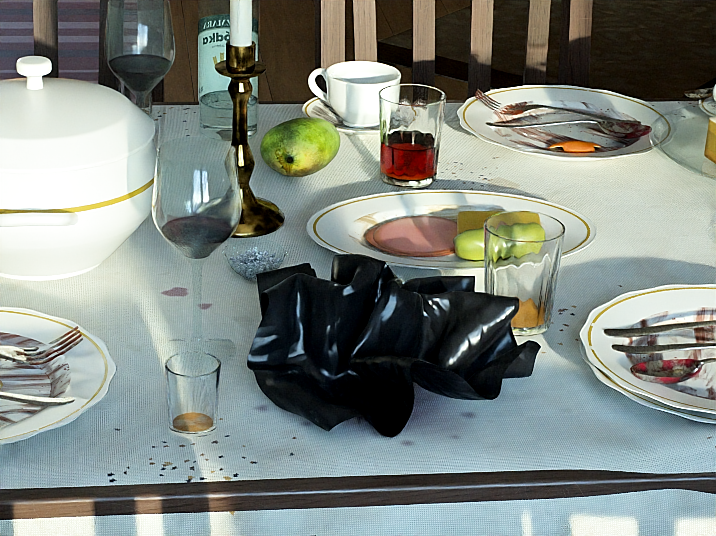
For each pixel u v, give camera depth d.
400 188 1.930
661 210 1.895
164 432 1.431
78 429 1.431
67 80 1.743
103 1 2.433
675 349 1.539
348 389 1.504
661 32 3.610
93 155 1.612
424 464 1.397
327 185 1.931
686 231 1.843
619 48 3.501
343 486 1.368
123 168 1.638
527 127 2.069
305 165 1.906
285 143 1.897
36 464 1.372
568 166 2.008
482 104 2.127
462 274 1.732
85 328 1.589
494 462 1.404
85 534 1.345
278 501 1.362
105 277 1.695
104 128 1.634
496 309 1.516
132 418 1.451
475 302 1.525
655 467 1.405
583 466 1.406
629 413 1.486
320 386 1.502
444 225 1.811
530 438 1.437
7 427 1.395
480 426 1.457
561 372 1.551
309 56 4.852
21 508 1.337
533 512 1.388
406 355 1.514
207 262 1.736
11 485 1.351
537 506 1.388
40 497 1.339
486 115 2.101
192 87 4.583
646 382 1.482
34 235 1.610
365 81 2.120
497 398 1.504
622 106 2.142
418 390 1.512
